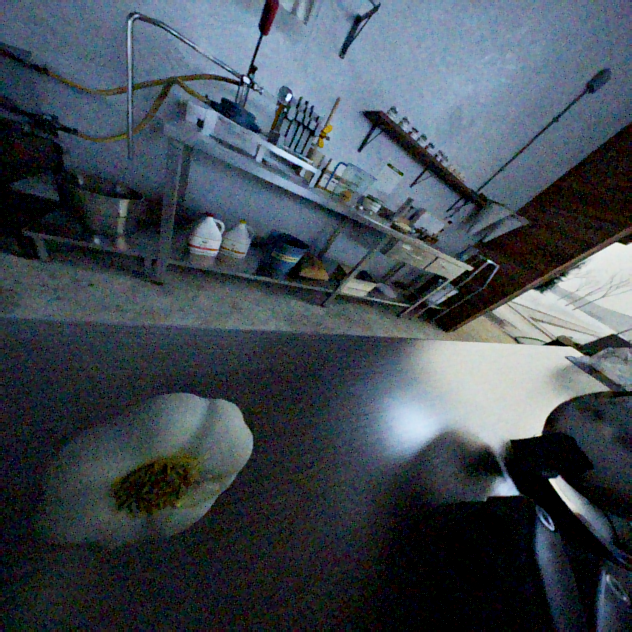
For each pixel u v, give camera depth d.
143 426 0.059
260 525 0.079
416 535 0.098
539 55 1.228
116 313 0.951
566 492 0.164
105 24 0.822
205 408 0.071
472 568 0.094
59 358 0.092
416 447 0.137
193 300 1.212
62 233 0.942
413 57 1.106
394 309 2.453
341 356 0.175
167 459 0.059
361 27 0.918
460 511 0.108
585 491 0.127
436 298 2.317
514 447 0.165
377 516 0.098
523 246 2.133
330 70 1.071
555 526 0.090
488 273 2.337
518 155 1.691
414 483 0.117
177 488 0.058
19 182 1.121
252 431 0.103
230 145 1.000
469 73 1.216
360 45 1.028
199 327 0.137
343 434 0.122
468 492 0.127
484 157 1.655
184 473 0.059
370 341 0.213
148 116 0.919
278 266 1.459
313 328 1.496
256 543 0.075
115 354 0.103
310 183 1.081
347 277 1.553
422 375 0.205
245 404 0.111
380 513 0.099
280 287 1.739
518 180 1.915
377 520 0.096
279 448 0.102
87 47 0.852
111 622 0.054
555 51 1.232
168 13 0.836
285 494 0.089
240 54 0.961
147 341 0.115
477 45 1.130
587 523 0.131
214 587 0.065
